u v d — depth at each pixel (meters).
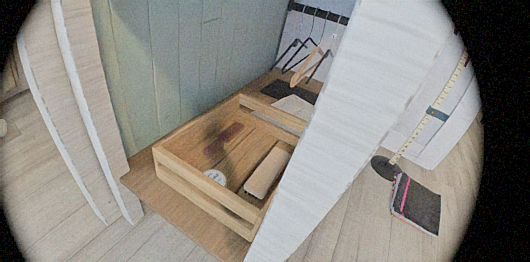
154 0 0.406
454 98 0.814
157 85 0.528
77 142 0.400
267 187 0.458
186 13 0.494
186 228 0.413
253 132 0.661
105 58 0.380
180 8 0.472
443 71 0.795
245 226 0.391
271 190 0.503
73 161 0.410
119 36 0.383
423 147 0.984
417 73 0.090
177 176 0.454
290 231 0.204
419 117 0.944
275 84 0.949
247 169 0.542
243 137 0.636
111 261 0.525
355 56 0.102
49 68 0.298
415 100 0.916
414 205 0.789
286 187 0.176
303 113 0.804
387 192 0.858
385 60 0.095
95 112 0.354
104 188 0.518
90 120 0.357
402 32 0.086
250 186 0.454
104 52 0.373
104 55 0.376
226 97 0.816
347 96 0.114
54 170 0.700
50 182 0.661
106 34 0.359
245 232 0.398
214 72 0.716
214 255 0.389
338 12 0.920
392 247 0.666
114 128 0.405
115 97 0.440
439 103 0.721
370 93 0.107
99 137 0.383
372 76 0.102
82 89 0.315
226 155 0.581
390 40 0.090
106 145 0.406
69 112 0.360
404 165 1.014
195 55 0.596
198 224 0.423
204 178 0.388
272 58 1.107
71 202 0.626
